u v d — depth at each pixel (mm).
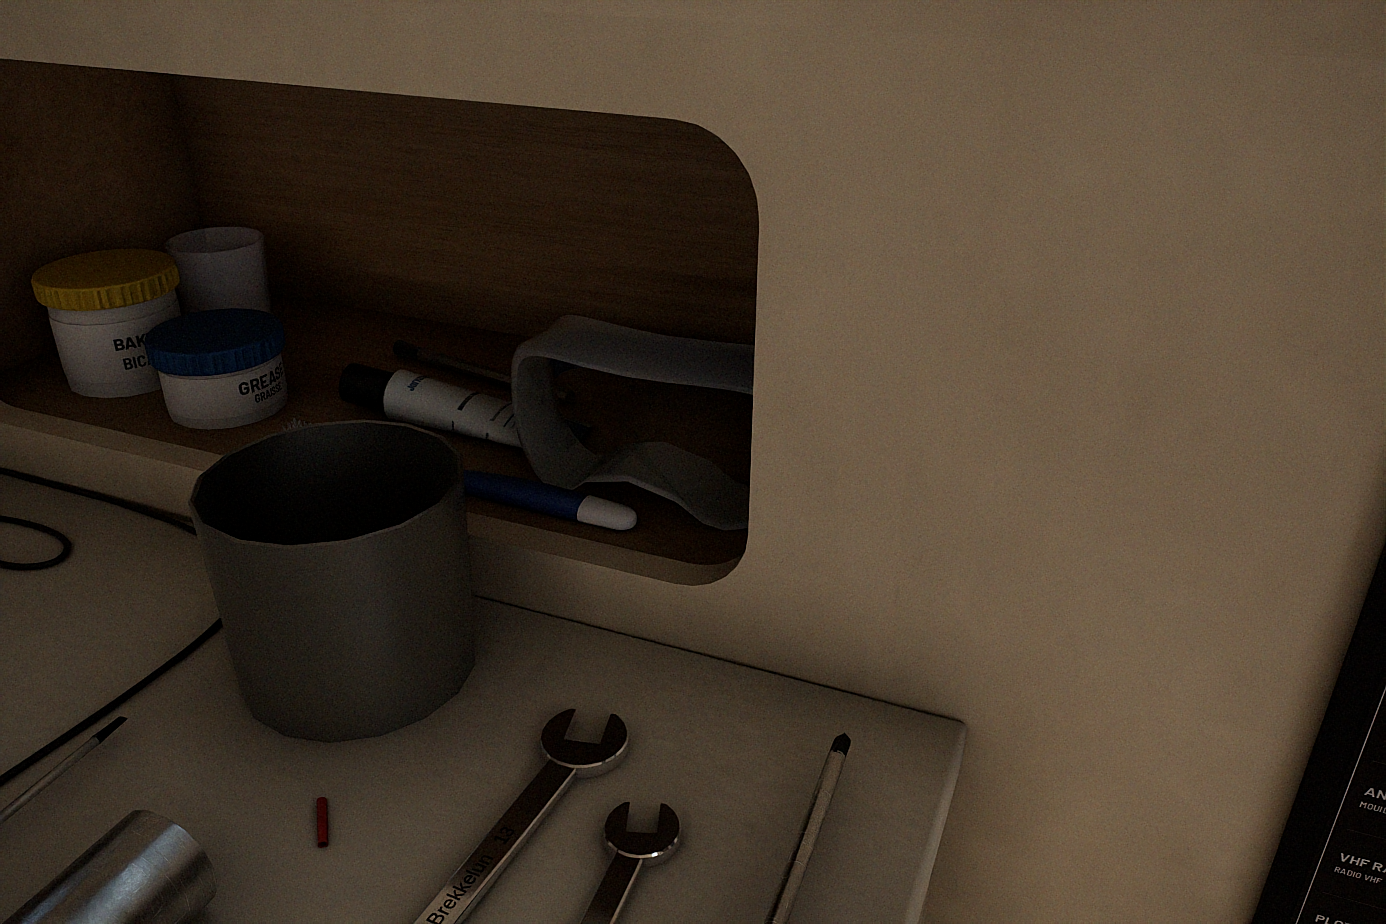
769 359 382
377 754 397
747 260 609
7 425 562
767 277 369
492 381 620
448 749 400
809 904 341
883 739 406
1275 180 300
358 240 705
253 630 383
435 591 397
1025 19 306
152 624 464
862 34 324
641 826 368
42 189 634
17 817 369
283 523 446
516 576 472
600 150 614
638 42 350
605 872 346
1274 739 372
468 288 688
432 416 557
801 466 395
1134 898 423
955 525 382
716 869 353
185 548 516
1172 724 384
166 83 700
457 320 702
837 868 354
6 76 603
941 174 333
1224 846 398
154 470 533
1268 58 289
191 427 571
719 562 464
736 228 604
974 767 425
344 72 396
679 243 620
